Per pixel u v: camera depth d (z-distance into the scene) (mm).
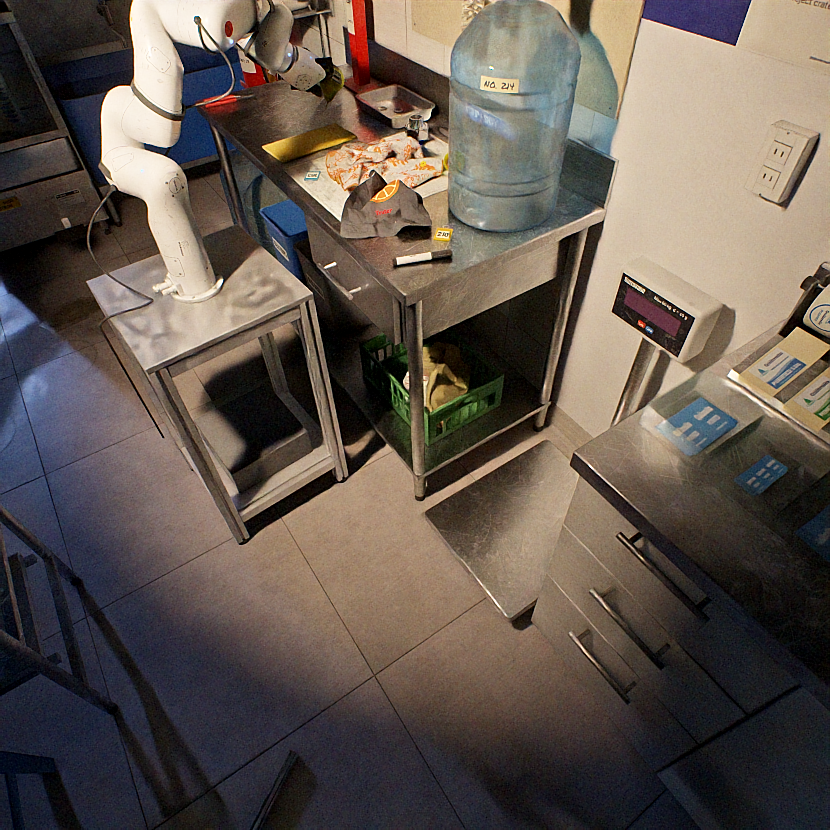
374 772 1359
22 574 1400
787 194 1033
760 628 732
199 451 1420
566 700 1453
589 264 1543
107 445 2035
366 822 1295
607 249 1466
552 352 1743
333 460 1799
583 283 1595
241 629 1590
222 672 1516
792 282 1107
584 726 1413
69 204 2748
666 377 1490
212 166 3439
